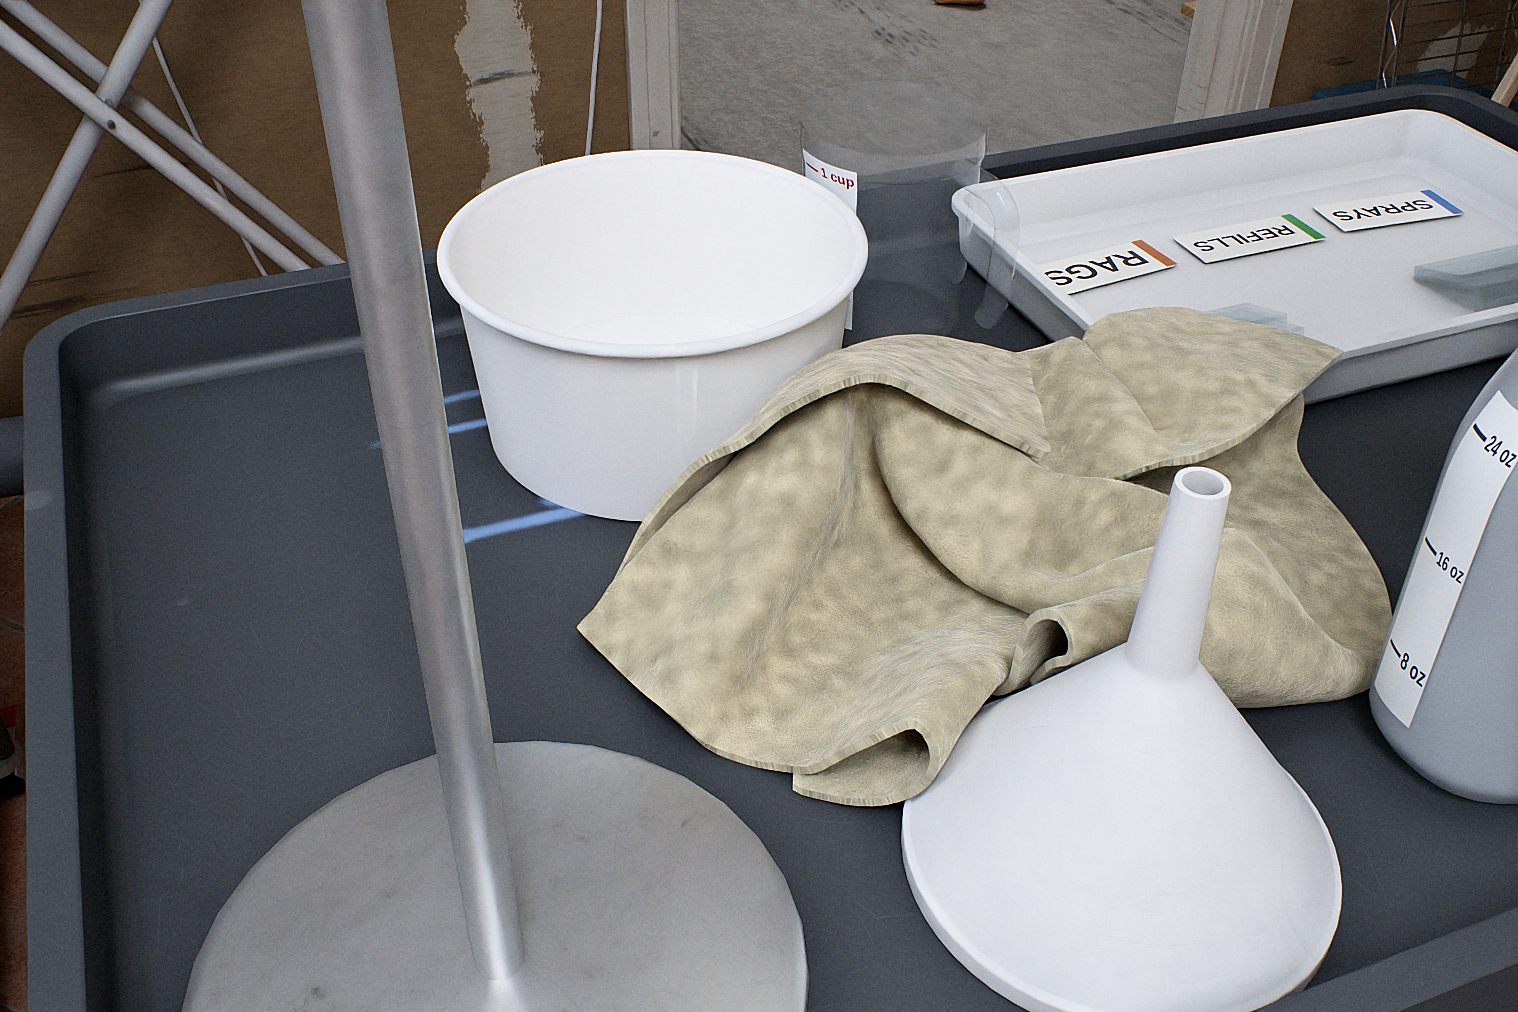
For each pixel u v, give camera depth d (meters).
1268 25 2.275
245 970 0.352
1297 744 0.430
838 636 0.457
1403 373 0.577
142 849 0.395
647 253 0.592
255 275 1.906
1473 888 0.389
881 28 3.210
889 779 0.407
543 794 0.396
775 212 0.567
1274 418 0.531
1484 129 0.732
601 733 0.431
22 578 1.720
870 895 0.385
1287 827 0.366
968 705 0.402
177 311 0.565
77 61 1.523
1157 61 3.070
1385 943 0.375
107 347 0.562
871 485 0.492
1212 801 0.349
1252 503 0.517
